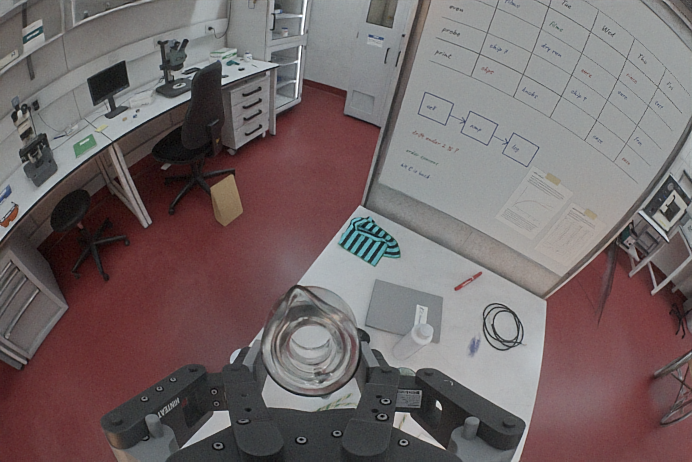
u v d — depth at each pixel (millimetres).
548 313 1664
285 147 2431
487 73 509
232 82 1648
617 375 1299
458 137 653
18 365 575
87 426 666
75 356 890
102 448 628
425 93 618
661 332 1614
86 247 1231
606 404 1136
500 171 651
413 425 523
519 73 468
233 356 425
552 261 724
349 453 50
